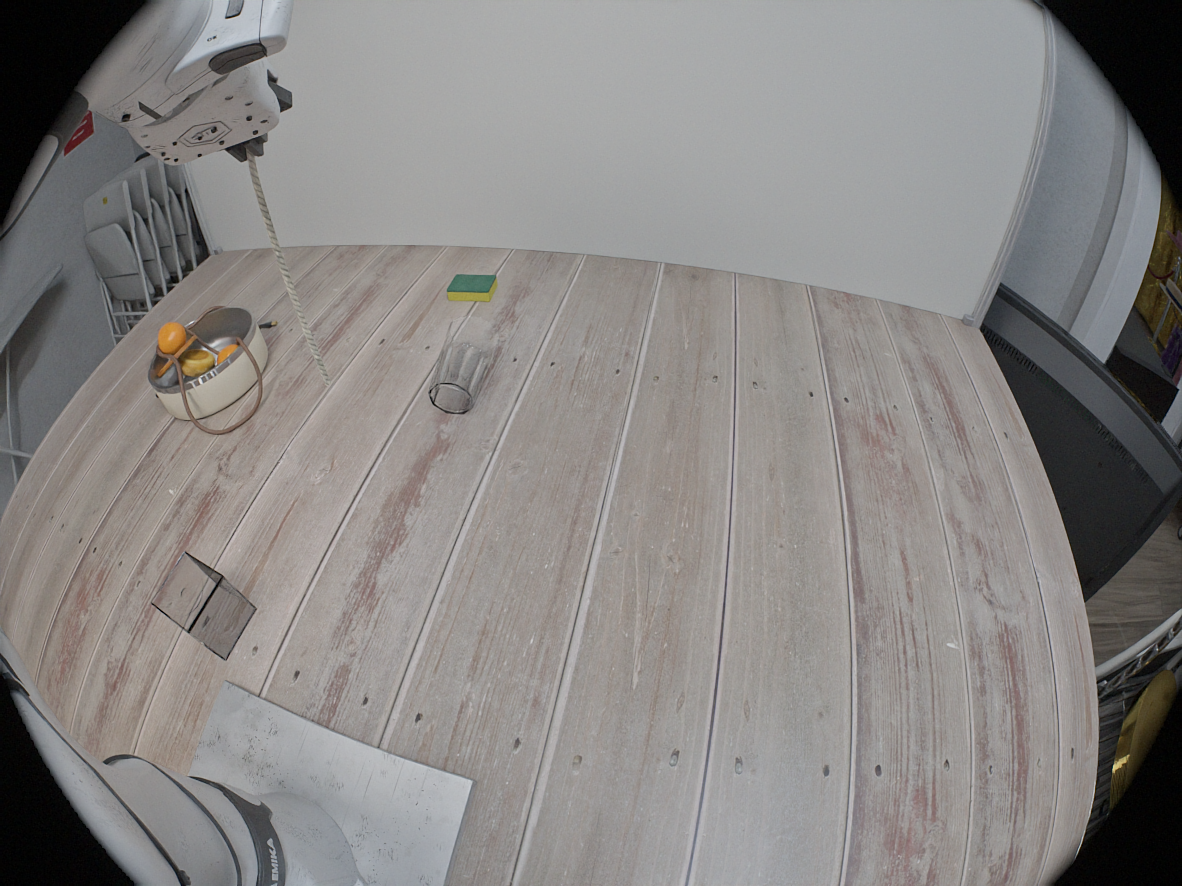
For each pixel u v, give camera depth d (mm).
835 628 510
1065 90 773
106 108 128
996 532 579
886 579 545
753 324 868
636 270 983
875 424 711
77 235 1335
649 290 934
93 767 110
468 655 497
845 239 876
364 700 458
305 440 690
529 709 462
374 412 726
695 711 459
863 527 594
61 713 359
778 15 610
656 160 852
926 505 613
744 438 692
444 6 680
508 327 857
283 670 471
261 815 268
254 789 367
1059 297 1284
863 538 584
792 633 509
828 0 564
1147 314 2589
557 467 659
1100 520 1029
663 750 435
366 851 346
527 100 806
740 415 721
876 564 559
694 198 892
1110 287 1005
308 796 373
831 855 352
